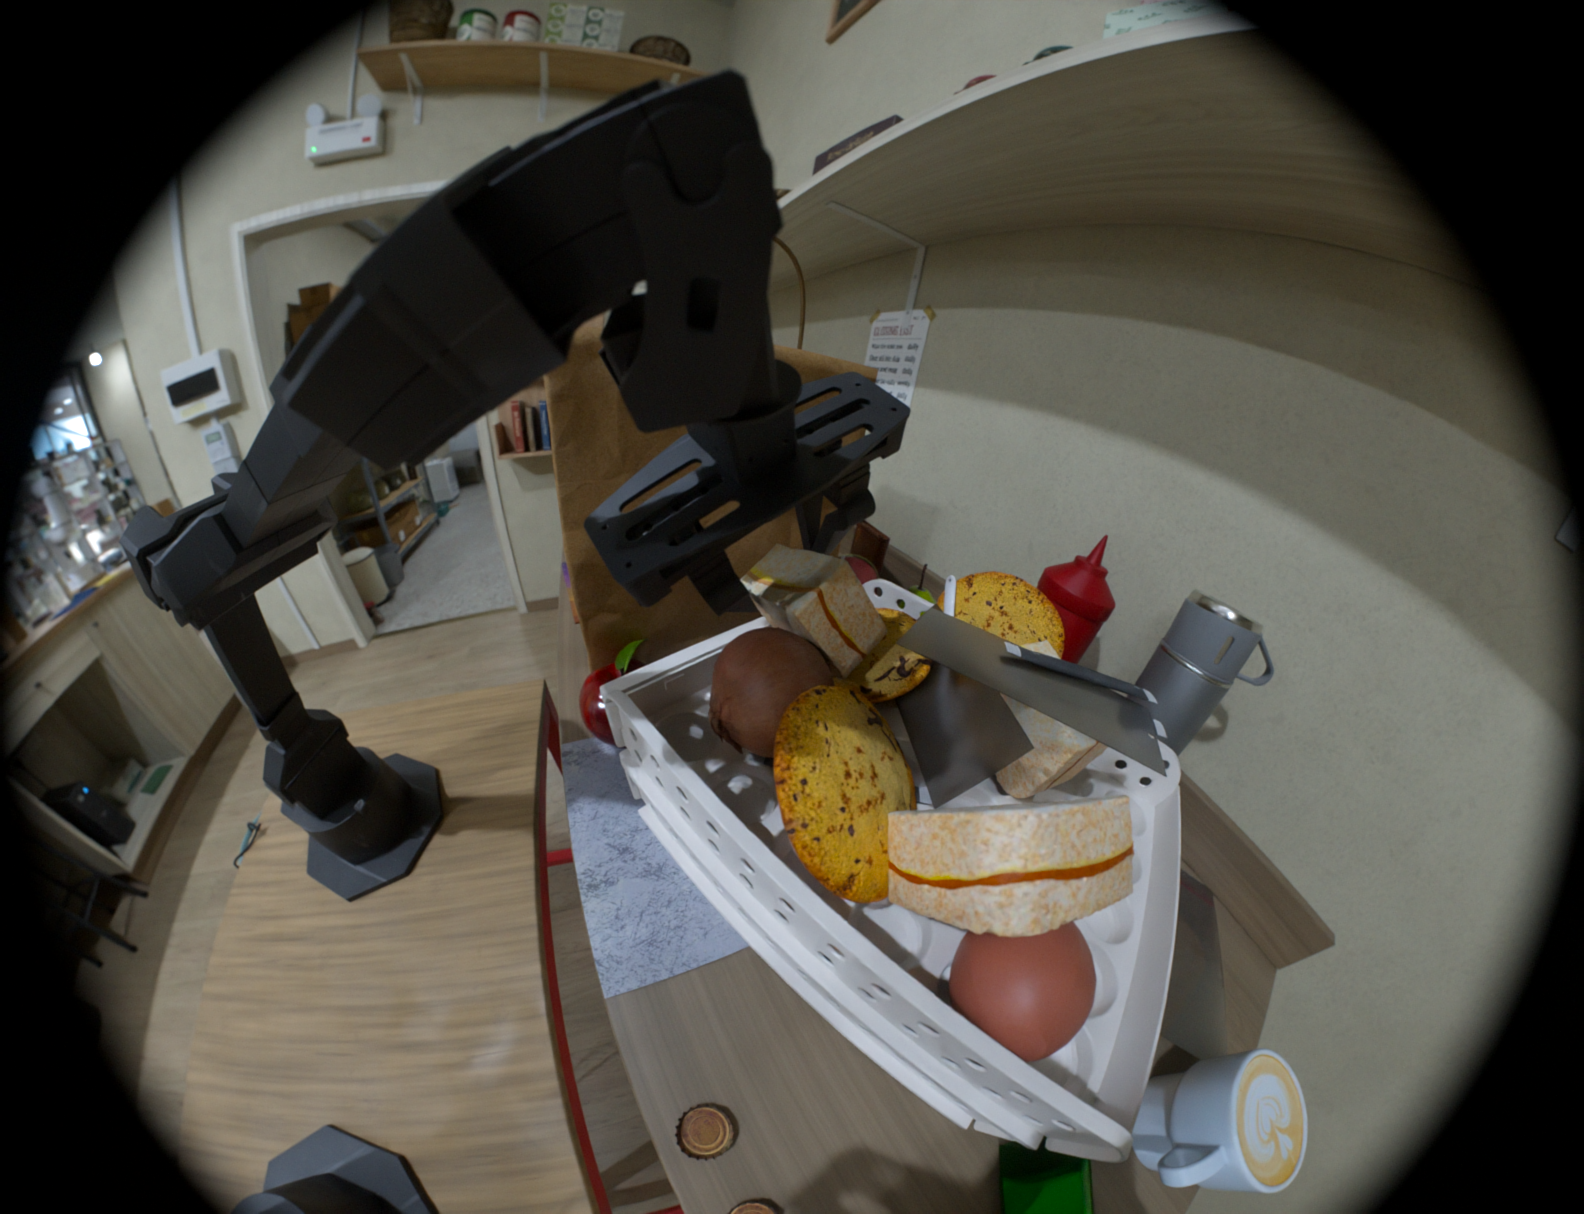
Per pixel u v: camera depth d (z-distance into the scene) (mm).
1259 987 163
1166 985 105
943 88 207
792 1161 116
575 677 379
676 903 227
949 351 431
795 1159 117
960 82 186
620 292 59
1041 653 199
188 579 56
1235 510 214
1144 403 255
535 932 291
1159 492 273
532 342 51
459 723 461
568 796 272
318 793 231
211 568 63
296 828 263
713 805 145
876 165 218
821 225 377
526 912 304
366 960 206
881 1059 159
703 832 184
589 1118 491
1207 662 198
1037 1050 81
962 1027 89
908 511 595
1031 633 249
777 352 226
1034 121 107
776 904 155
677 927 215
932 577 560
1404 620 102
